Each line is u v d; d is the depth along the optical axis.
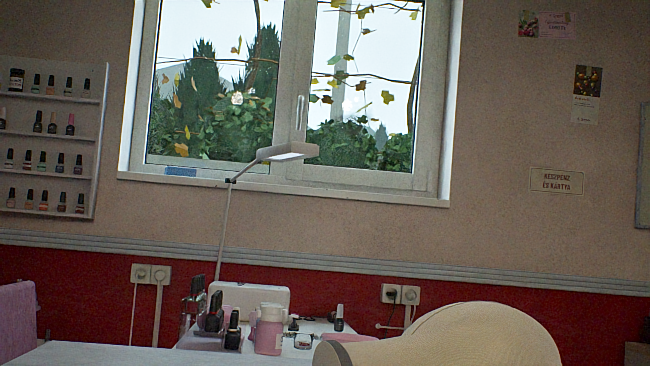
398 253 2.886
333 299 2.859
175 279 2.828
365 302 2.866
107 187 2.834
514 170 2.935
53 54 2.854
